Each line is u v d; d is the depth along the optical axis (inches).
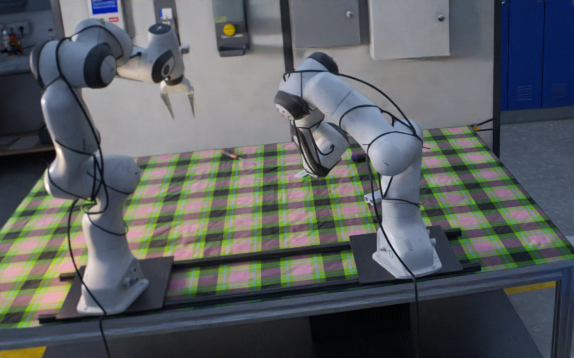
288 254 80.83
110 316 68.18
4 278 74.29
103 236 67.49
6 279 74.11
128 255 70.47
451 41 132.14
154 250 81.72
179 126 123.23
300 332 102.51
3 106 194.52
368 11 124.14
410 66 131.74
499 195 97.57
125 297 69.11
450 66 134.01
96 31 61.15
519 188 99.86
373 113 72.66
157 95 119.93
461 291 78.55
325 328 99.49
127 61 73.55
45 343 67.05
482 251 82.51
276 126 128.66
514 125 223.29
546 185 178.27
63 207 92.89
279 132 129.27
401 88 132.91
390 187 75.30
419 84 133.63
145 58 73.62
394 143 70.76
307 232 86.79
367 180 102.47
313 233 86.56
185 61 119.20
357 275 77.17
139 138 121.81
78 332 67.67
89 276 67.40
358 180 102.46
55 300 70.50
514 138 211.67
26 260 78.44
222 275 76.63
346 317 99.73
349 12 119.84
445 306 109.69
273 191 98.61
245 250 82.19
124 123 119.96
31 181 179.83
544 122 226.31
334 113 72.48
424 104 135.48
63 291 72.27
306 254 81.51
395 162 70.48
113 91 117.26
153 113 120.91
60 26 110.13
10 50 173.02
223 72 121.97
